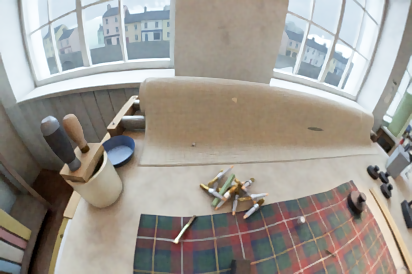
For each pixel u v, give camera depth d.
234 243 0.225
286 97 0.442
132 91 0.707
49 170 1.124
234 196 0.293
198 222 0.255
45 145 0.884
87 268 0.146
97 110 0.751
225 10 0.481
